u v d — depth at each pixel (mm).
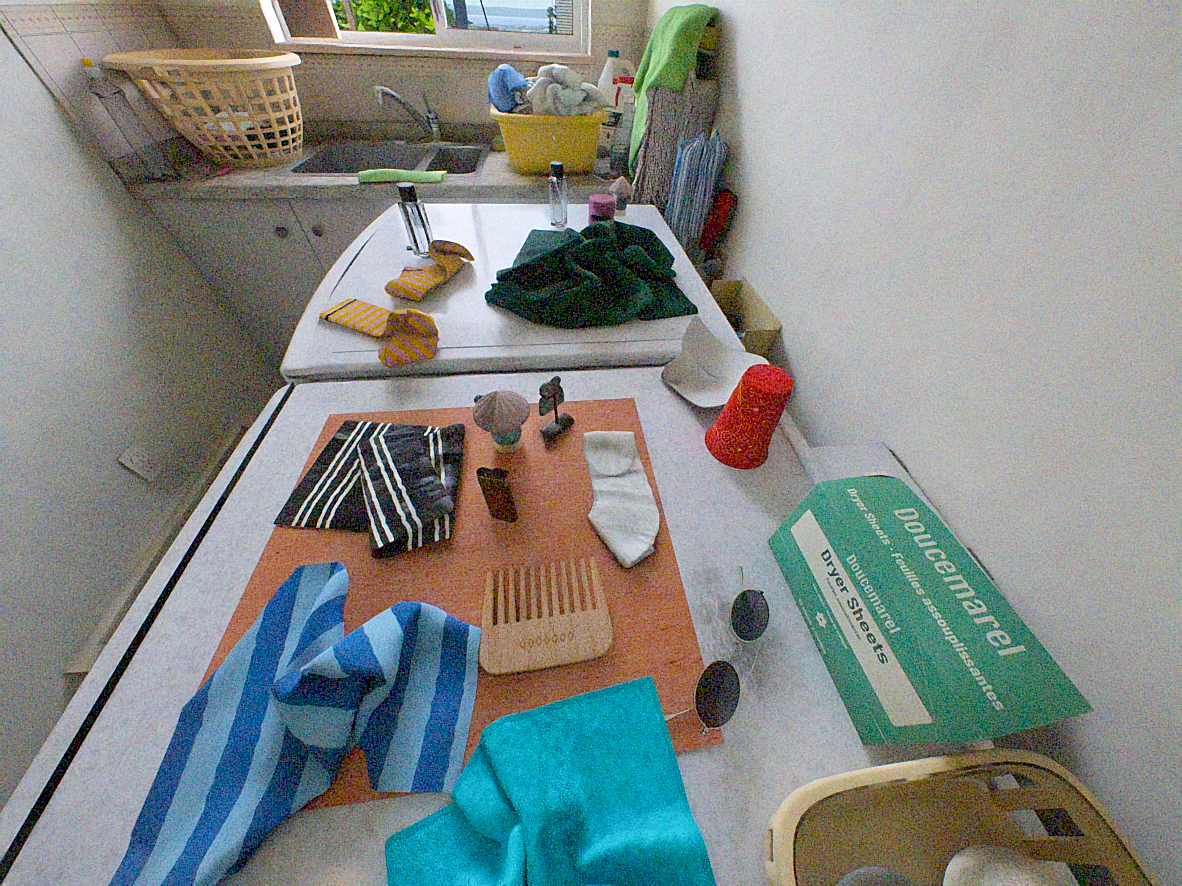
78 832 228
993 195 360
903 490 297
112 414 1050
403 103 1379
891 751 273
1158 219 261
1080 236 302
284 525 368
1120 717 295
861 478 302
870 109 489
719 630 324
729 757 268
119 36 1106
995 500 377
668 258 750
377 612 320
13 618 827
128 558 1066
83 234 1004
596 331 605
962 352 399
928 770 213
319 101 1462
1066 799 213
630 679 296
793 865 190
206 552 349
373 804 243
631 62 1492
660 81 864
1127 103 270
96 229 1035
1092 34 285
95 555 988
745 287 831
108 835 227
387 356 509
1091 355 301
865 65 491
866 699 268
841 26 524
